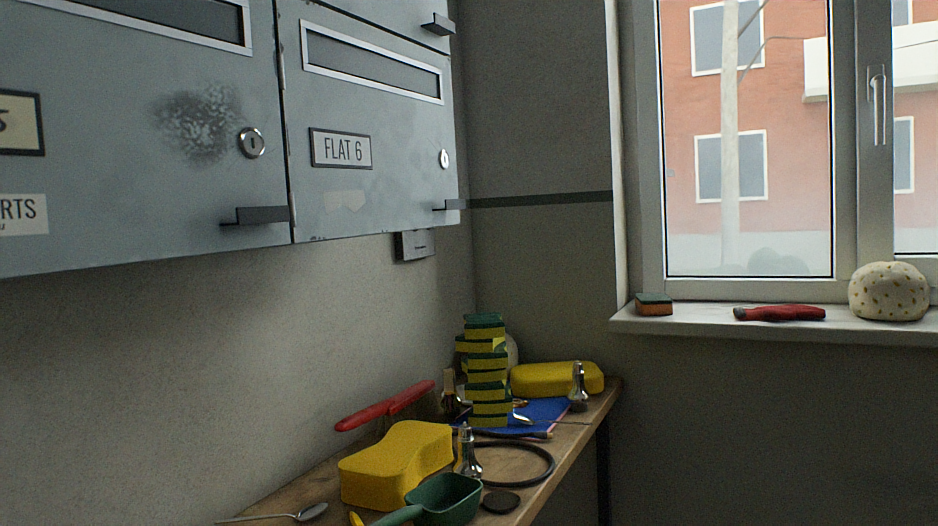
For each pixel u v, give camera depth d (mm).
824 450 1071
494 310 1372
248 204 468
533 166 1289
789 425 1096
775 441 1110
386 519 625
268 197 488
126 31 376
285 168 511
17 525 522
